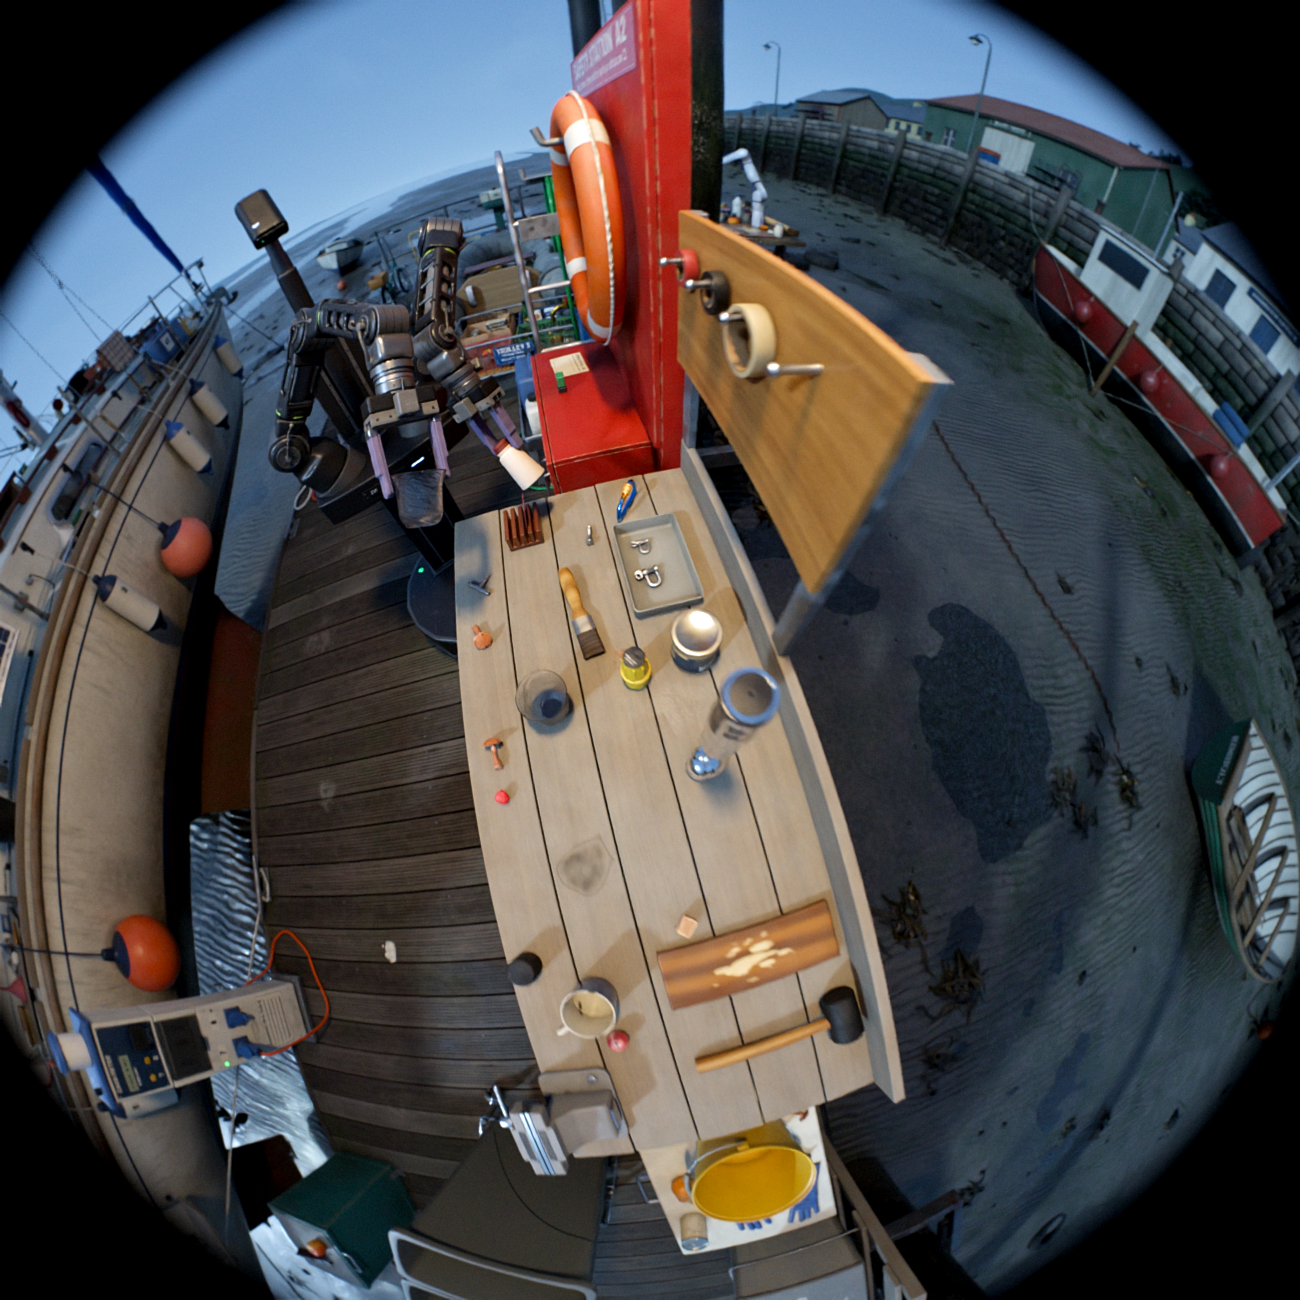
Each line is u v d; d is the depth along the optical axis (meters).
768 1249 0.383
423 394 0.505
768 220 2.179
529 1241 0.333
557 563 0.900
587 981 0.547
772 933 0.577
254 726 1.647
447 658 1.745
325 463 0.779
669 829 0.669
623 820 0.678
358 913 1.317
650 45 0.175
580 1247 0.339
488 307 2.431
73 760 0.609
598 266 0.586
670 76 0.229
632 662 0.681
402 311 0.427
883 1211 0.720
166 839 1.132
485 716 0.757
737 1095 0.467
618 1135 0.400
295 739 1.618
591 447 1.034
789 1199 0.377
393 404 0.476
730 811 0.676
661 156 0.365
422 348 0.560
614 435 1.050
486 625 0.830
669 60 0.202
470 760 0.725
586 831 0.673
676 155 0.365
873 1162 1.190
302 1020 1.048
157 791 1.137
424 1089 1.006
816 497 0.406
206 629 1.999
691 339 0.593
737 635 0.798
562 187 0.686
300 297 0.511
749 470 0.556
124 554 0.999
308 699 1.696
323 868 1.385
